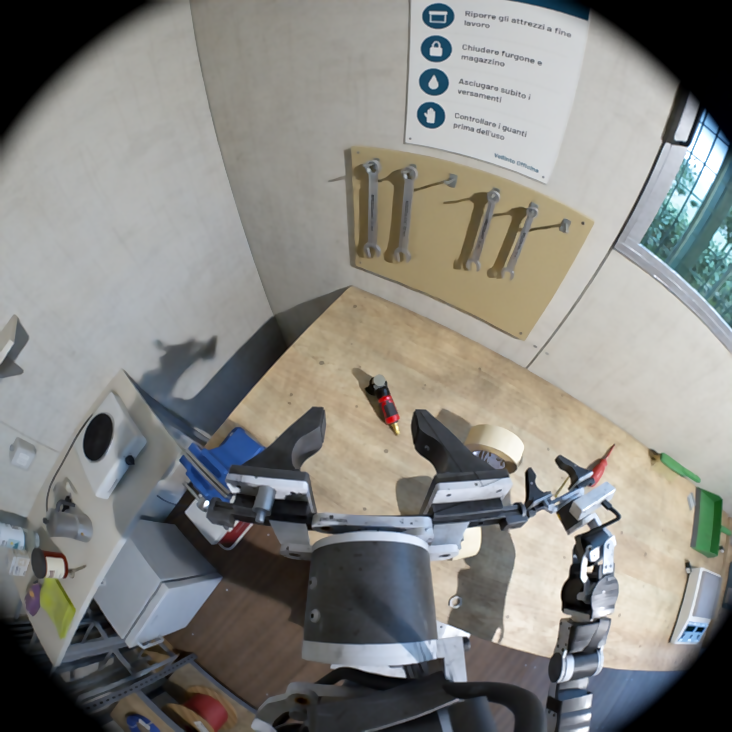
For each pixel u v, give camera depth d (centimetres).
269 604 104.8
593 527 31.5
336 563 8.9
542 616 37.0
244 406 66.2
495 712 60.3
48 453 50.6
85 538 41.4
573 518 32.5
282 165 61.2
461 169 40.1
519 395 66.5
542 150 28.9
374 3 15.8
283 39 26.4
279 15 20.2
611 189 25.8
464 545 38.8
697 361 30.2
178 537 112.2
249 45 28.3
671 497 44.7
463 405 65.5
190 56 29.4
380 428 63.0
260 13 19.4
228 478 11.9
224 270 98.7
